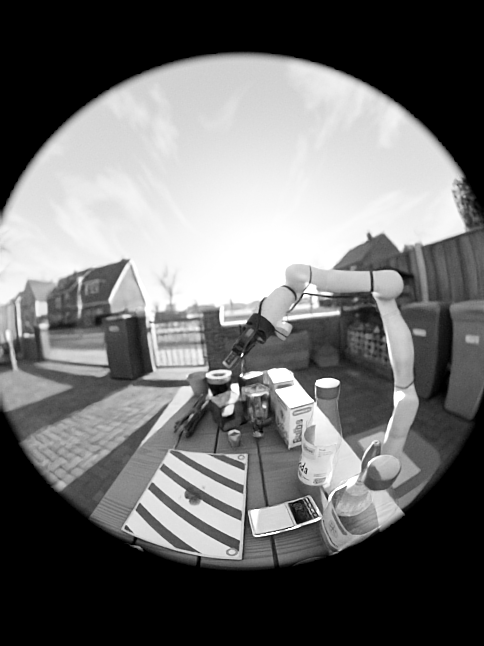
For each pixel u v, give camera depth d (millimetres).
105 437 987
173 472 274
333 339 3011
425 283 1358
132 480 225
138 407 1615
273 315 471
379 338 1900
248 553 85
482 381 341
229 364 422
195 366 2962
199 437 427
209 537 116
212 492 227
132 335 2603
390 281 428
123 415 1403
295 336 2560
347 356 2640
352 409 1287
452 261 913
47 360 2749
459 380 585
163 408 1648
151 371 2905
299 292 548
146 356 2900
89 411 1322
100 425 1135
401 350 423
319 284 501
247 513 177
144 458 310
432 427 610
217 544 102
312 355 3005
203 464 311
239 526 143
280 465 301
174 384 2345
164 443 386
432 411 761
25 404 875
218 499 209
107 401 1640
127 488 196
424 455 305
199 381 680
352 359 2486
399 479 272
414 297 1597
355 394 1528
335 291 507
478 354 430
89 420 1163
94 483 473
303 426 355
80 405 1390
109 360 2413
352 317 2778
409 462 321
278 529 125
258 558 73
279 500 201
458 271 854
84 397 1610
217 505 193
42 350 2818
